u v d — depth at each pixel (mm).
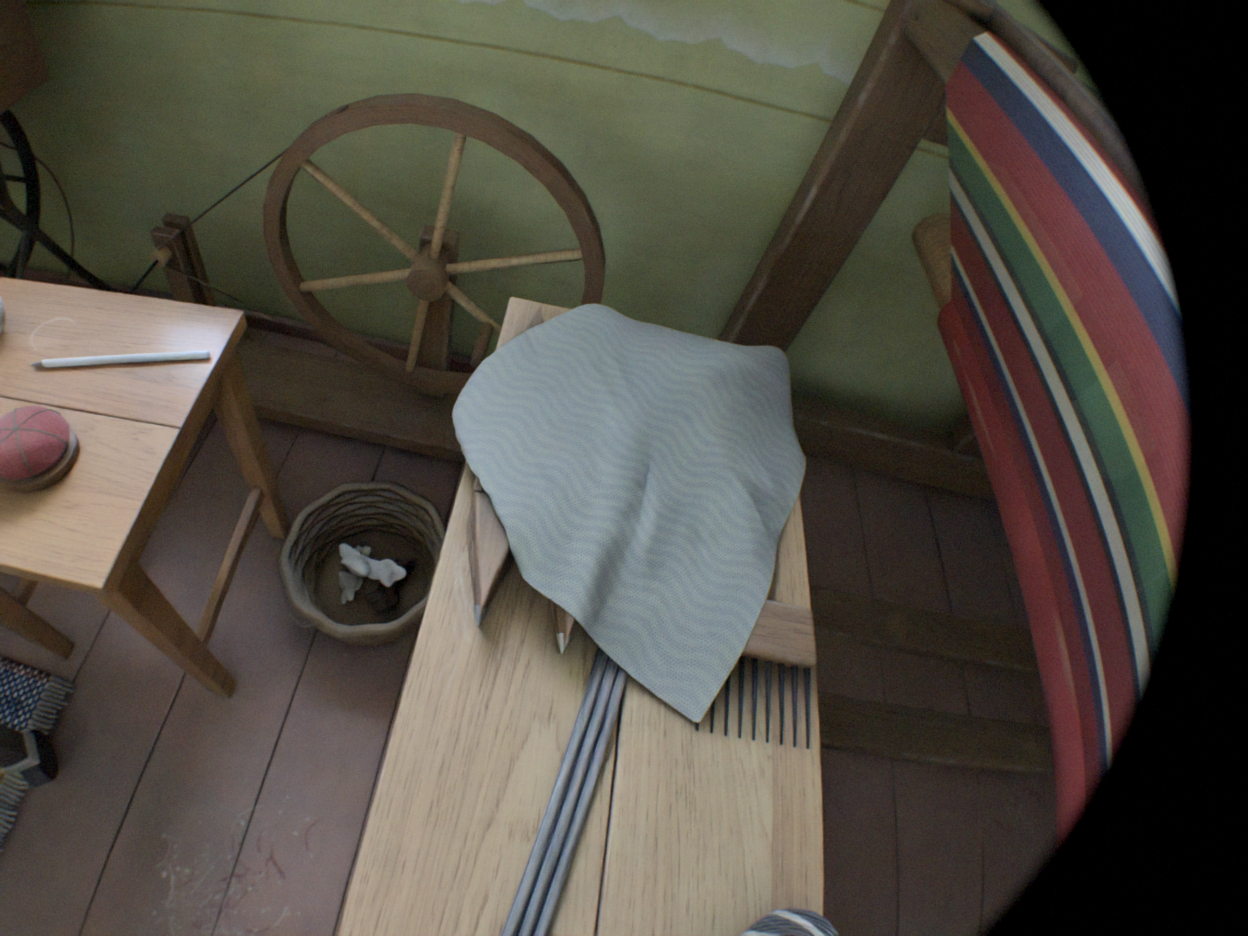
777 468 473
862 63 588
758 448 474
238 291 1171
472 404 457
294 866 708
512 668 372
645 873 311
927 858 755
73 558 454
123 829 707
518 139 631
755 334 859
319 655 866
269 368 1069
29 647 823
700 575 402
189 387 562
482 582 372
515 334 542
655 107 751
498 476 408
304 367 1078
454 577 403
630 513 412
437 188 910
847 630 748
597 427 453
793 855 320
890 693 899
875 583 1012
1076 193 288
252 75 818
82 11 772
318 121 678
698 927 296
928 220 655
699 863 316
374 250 1027
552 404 455
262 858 709
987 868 742
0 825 682
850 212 685
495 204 912
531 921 289
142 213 1058
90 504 483
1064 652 362
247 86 833
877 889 731
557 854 310
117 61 829
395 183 917
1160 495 215
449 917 292
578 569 381
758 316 833
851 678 910
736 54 679
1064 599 362
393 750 339
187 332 602
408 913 292
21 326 588
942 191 741
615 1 663
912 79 555
